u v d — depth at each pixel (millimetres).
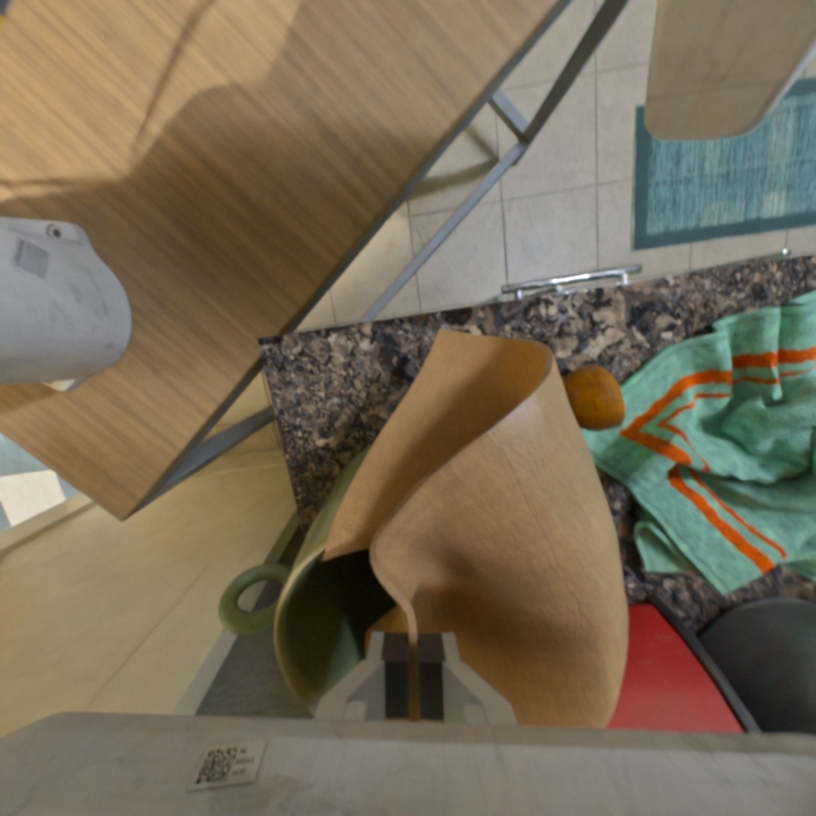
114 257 324
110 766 61
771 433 240
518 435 108
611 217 1037
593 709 114
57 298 274
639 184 1011
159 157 304
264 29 281
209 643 418
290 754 62
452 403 177
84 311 294
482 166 1013
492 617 142
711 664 257
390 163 301
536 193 1027
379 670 97
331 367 275
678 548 274
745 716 232
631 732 67
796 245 1043
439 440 156
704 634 319
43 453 372
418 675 109
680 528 270
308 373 277
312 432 288
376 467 144
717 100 104
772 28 85
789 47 87
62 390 346
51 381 322
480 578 138
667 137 121
